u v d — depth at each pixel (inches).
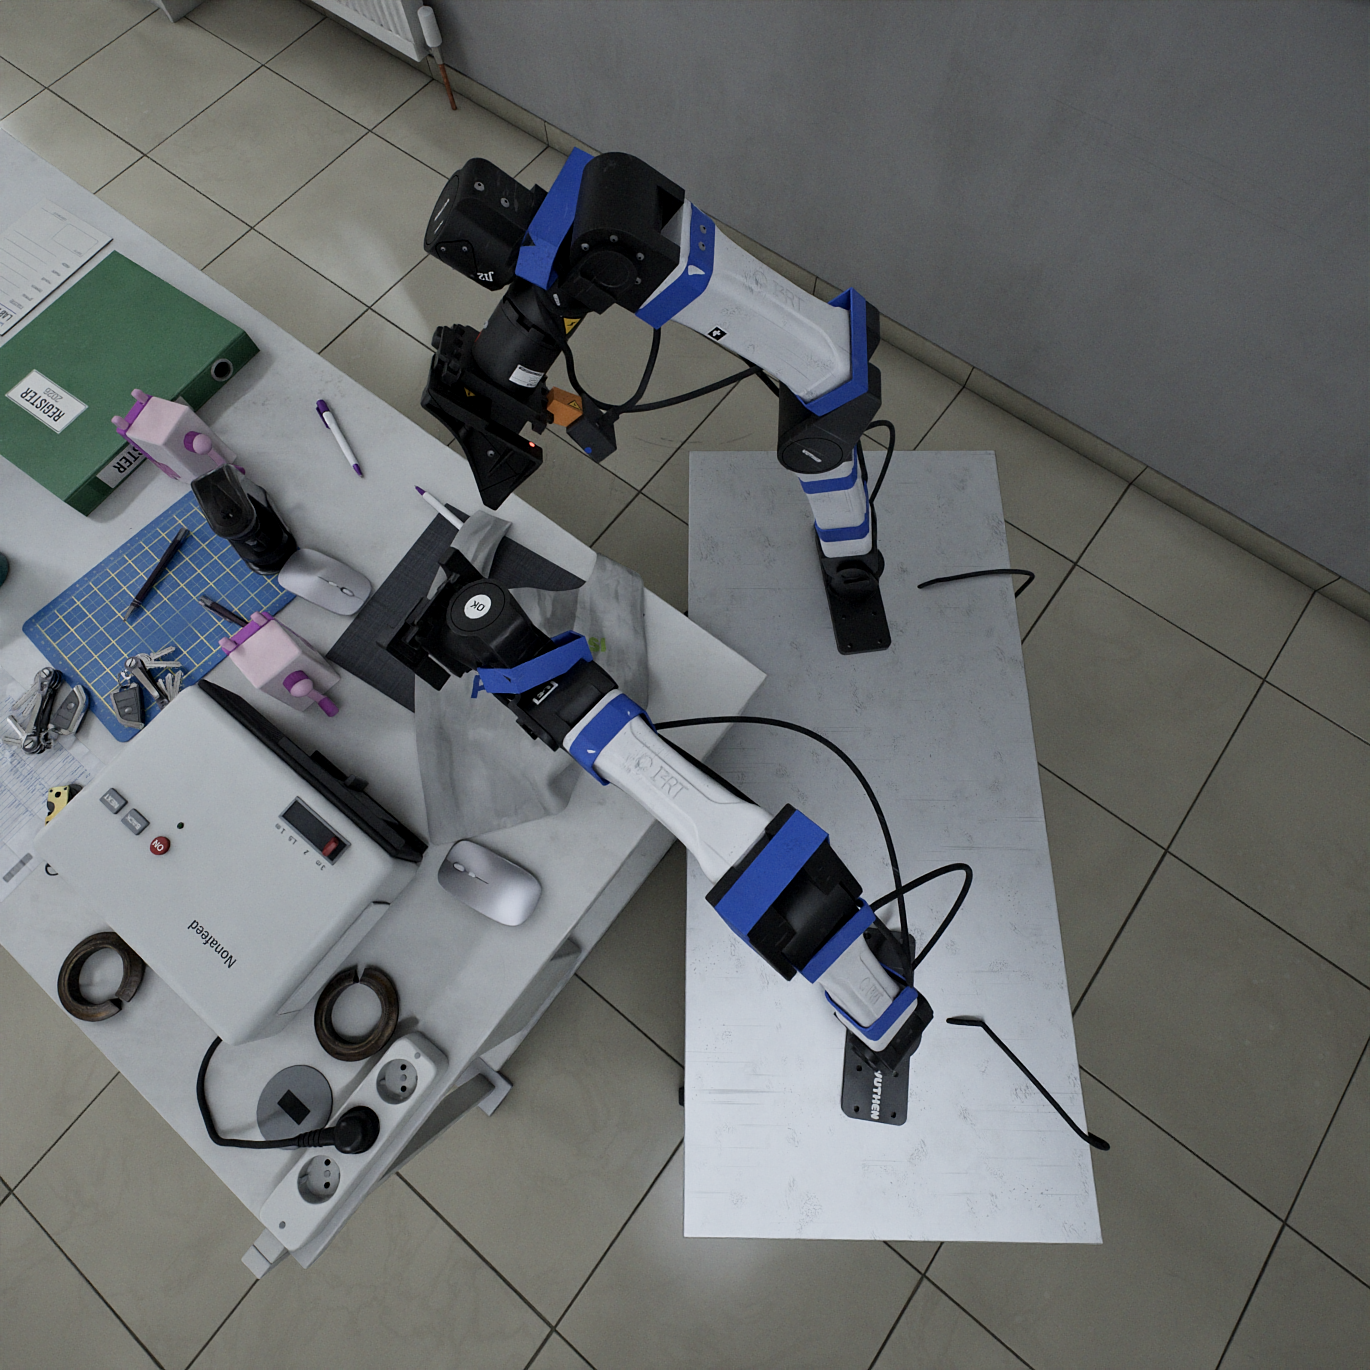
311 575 36.69
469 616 24.94
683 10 63.62
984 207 60.44
